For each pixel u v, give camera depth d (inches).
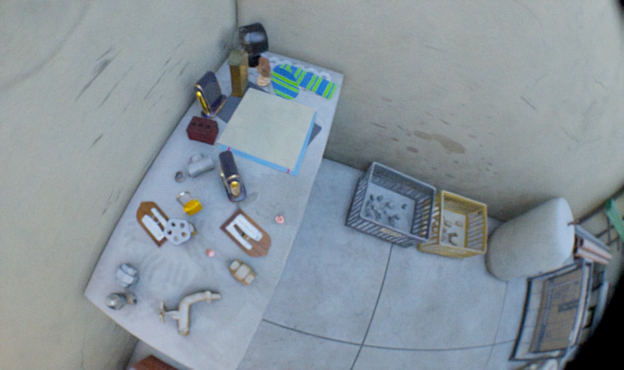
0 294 6.60
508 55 16.77
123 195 20.99
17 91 8.14
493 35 16.55
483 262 36.52
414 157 39.59
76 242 15.31
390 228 36.40
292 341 32.50
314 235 43.55
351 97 35.32
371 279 38.32
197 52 25.85
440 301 33.67
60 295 13.12
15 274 8.52
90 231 17.01
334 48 29.60
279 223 21.41
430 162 38.55
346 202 47.08
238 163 24.65
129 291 17.14
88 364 15.79
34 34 8.00
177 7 19.29
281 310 35.88
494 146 27.58
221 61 32.56
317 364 29.59
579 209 18.43
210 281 18.39
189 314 16.03
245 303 17.44
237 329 16.11
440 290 35.06
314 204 46.93
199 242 20.26
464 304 31.91
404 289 36.47
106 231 19.31
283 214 21.88
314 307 36.04
